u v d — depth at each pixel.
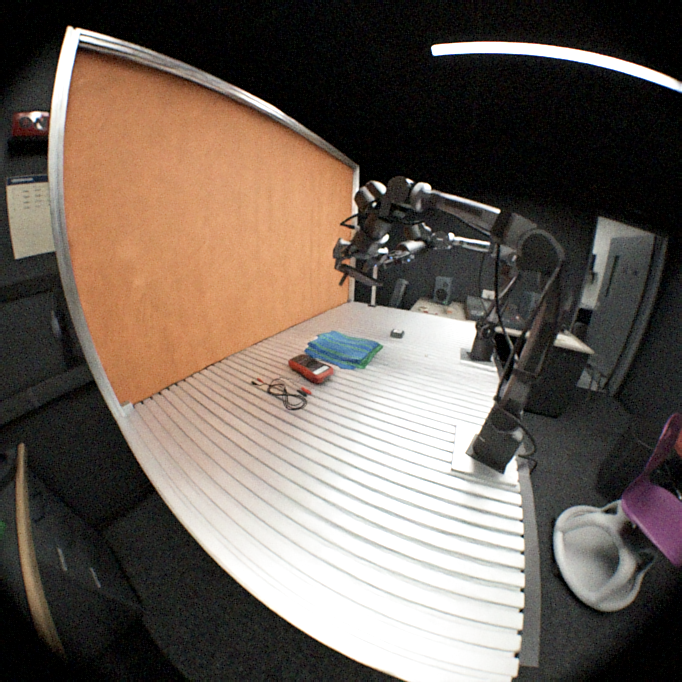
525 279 1.964
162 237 0.479
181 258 0.548
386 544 0.259
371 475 0.391
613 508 0.578
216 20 0.429
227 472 0.365
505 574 0.185
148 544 0.660
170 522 0.805
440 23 0.477
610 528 0.442
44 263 0.416
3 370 0.317
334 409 0.557
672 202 0.749
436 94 1.084
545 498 0.917
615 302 1.815
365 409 0.560
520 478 0.338
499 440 0.347
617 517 0.463
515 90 0.792
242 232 0.718
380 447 0.444
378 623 0.156
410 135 1.802
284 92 1.106
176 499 0.287
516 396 0.306
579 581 0.419
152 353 0.528
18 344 0.368
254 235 0.769
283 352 0.844
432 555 0.236
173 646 0.304
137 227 0.413
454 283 2.242
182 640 0.338
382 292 2.833
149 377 0.524
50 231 0.404
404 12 0.453
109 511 0.681
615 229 1.837
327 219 1.160
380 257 0.563
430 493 0.338
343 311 1.398
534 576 0.169
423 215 2.260
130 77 0.221
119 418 0.429
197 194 0.527
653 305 1.200
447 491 0.337
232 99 0.479
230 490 0.327
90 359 0.352
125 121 0.274
